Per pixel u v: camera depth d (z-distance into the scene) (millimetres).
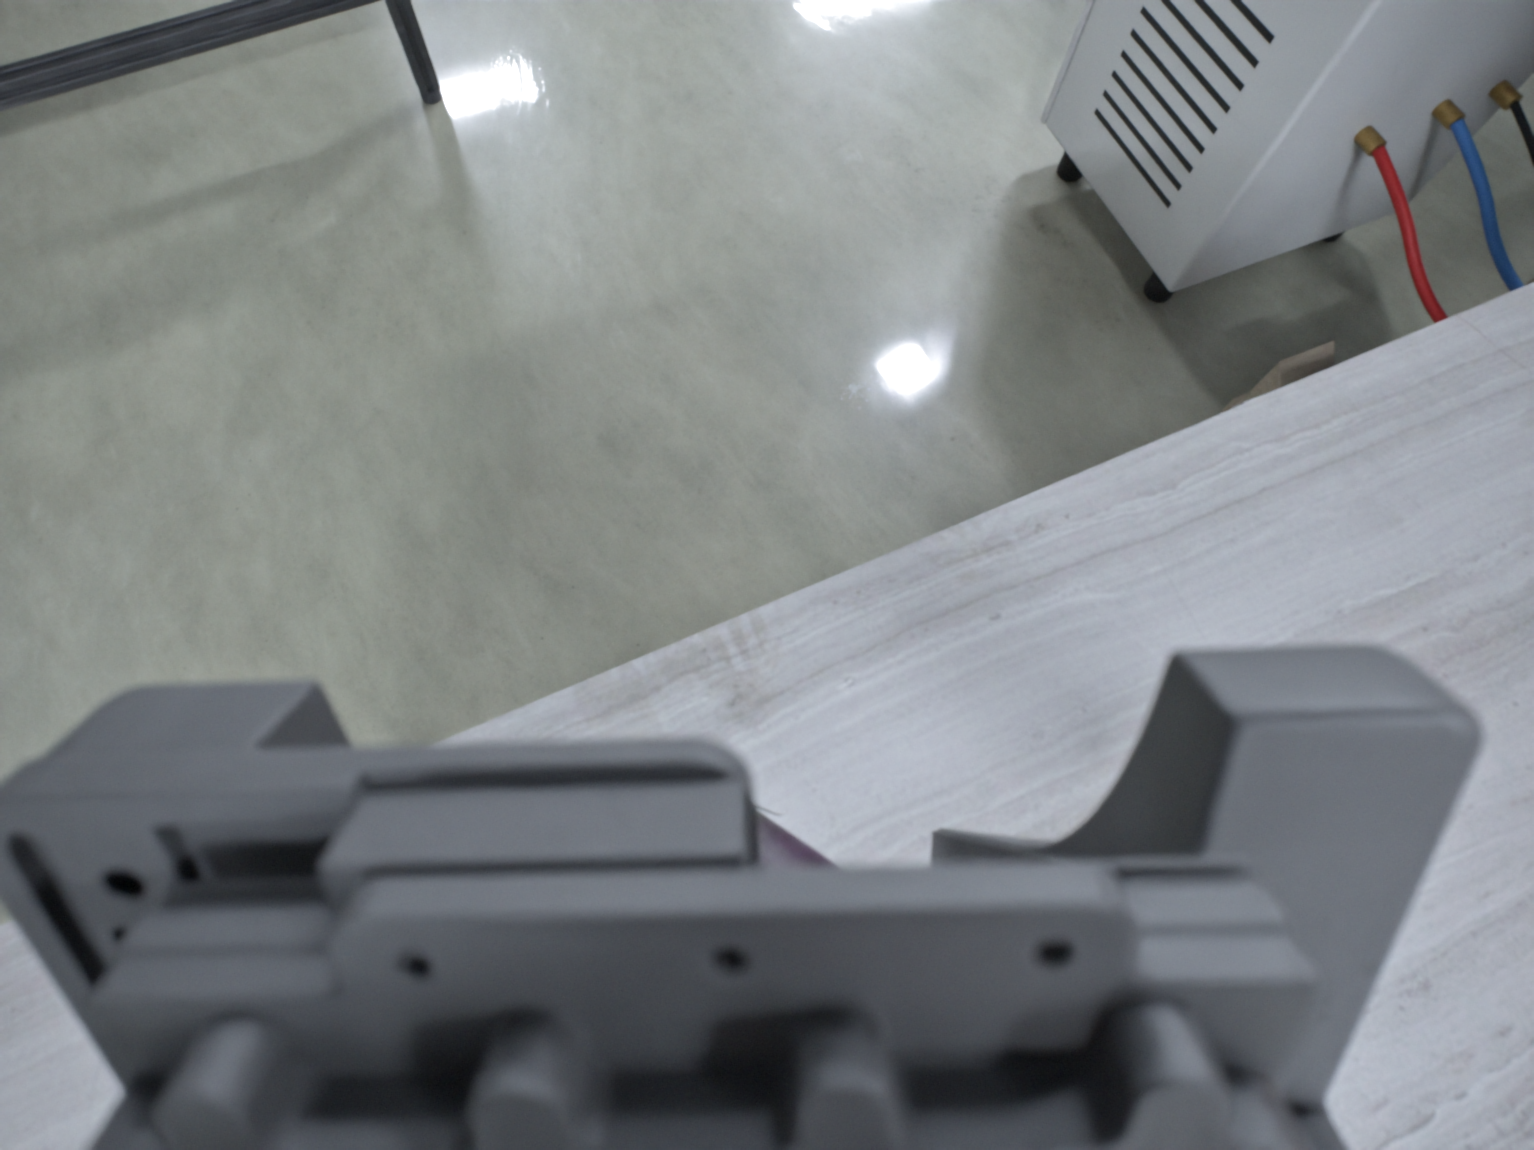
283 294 1304
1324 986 80
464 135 1431
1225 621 362
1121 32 1150
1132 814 85
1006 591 366
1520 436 398
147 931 61
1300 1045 85
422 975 55
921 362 1274
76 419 1218
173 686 78
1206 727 70
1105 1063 55
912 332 1294
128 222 1352
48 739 1050
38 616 1109
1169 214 1185
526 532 1162
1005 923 51
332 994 56
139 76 1471
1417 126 1090
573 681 1086
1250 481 387
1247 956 55
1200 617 363
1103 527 378
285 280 1314
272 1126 55
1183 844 75
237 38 1241
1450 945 316
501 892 54
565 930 52
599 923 52
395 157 1411
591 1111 56
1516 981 312
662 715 344
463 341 1277
